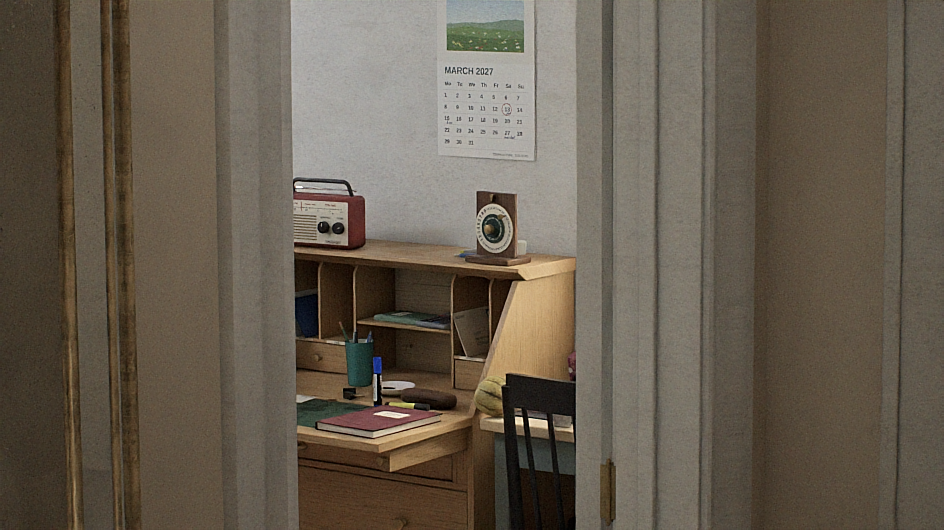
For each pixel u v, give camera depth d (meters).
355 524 5.945
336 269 6.309
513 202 5.845
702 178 3.389
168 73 2.476
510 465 5.530
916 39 3.368
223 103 2.532
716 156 3.389
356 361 6.062
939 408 3.410
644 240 3.438
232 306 2.558
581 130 3.488
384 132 6.338
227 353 2.567
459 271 5.921
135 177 2.447
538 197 6.077
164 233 2.489
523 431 5.578
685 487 3.457
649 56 3.400
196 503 2.559
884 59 3.418
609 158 3.517
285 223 2.629
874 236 3.458
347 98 6.398
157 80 2.463
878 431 3.489
